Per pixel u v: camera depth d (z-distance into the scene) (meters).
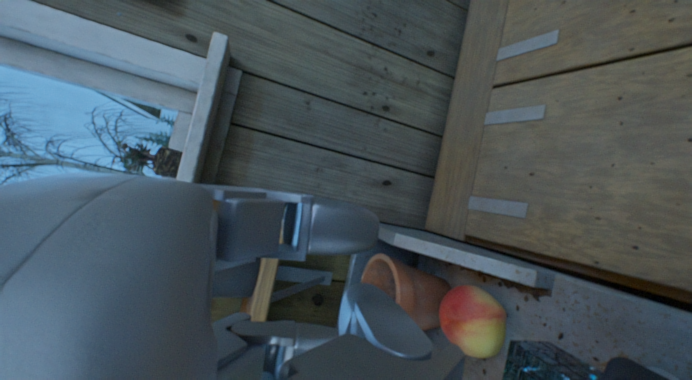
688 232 0.281
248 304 0.375
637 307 0.255
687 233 0.282
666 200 0.298
